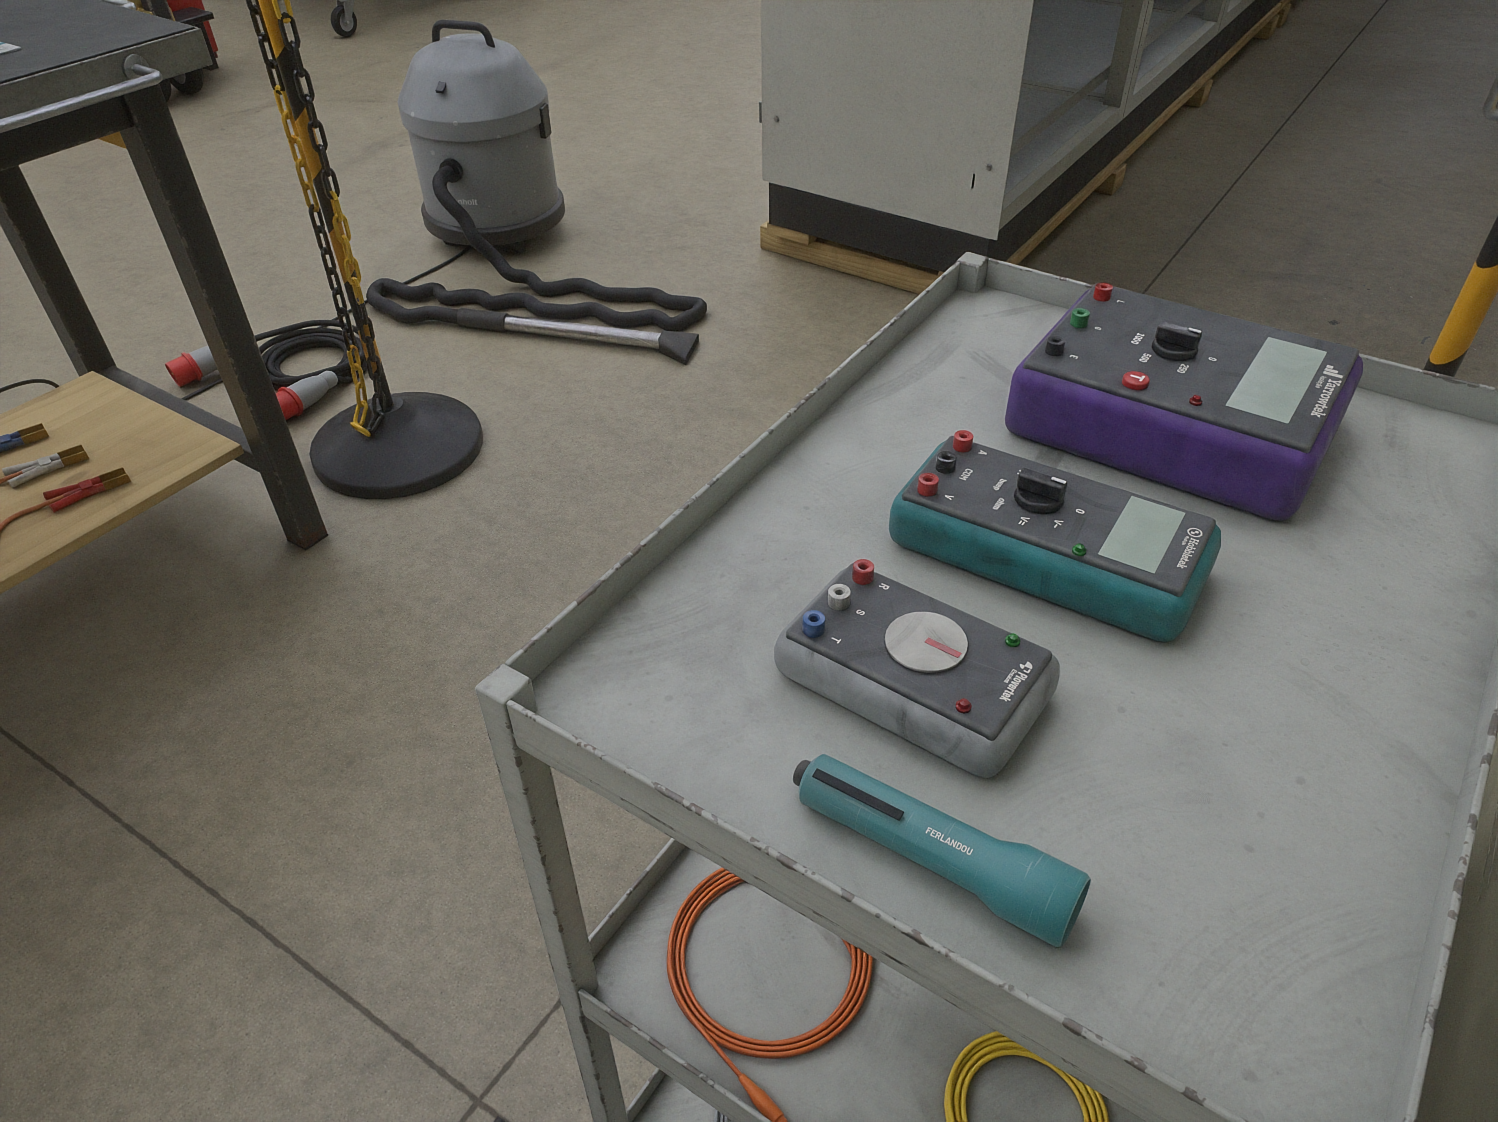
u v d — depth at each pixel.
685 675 0.611
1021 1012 0.450
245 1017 1.268
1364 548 0.683
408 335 2.416
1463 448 0.758
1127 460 0.730
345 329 1.927
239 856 1.428
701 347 2.363
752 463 0.737
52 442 1.784
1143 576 0.605
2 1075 1.227
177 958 1.324
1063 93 2.819
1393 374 0.797
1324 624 0.634
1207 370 0.727
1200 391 0.708
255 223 2.846
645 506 1.957
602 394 2.231
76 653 1.705
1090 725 0.580
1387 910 0.499
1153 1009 0.466
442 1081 1.210
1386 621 0.635
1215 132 3.213
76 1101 1.204
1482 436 0.768
